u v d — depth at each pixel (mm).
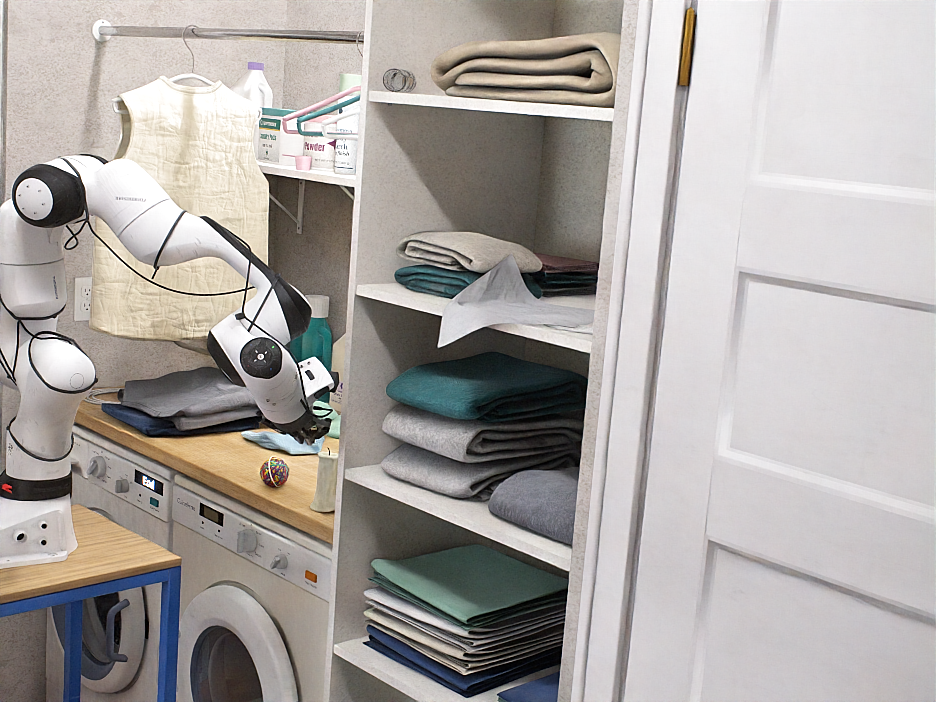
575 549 1945
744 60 1674
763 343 1695
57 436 2372
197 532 2964
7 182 3293
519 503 2192
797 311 1655
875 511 1582
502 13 2512
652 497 1832
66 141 3376
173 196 3080
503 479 2376
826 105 1606
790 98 1642
